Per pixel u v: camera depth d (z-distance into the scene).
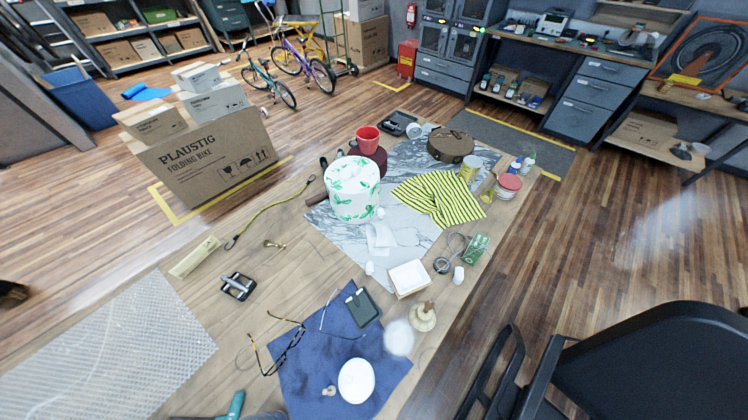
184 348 0.658
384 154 1.074
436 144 1.178
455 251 0.861
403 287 0.752
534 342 1.416
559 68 2.795
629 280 1.670
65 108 2.703
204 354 0.650
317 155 2.531
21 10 3.044
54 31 3.298
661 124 2.267
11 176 2.283
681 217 2.037
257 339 0.674
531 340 1.423
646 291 1.620
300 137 2.740
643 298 1.590
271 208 0.982
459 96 3.363
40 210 2.021
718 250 1.832
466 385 1.281
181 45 4.144
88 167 2.375
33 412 0.570
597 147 2.553
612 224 1.982
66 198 2.110
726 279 1.681
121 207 2.050
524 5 2.675
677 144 2.423
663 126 2.245
